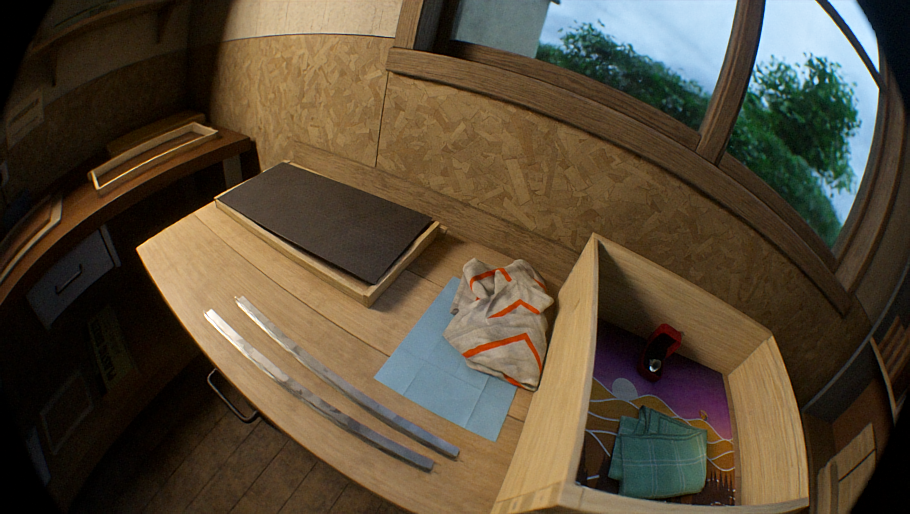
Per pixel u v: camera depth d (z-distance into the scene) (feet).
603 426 1.103
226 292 1.210
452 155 1.853
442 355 1.281
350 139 2.095
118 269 2.527
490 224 1.936
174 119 2.361
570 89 1.571
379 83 1.774
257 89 2.211
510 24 5.190
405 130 1.888
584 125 1.389
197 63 2.394
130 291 2.647
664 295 1.434
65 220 0.826
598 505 0.458
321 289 1.410
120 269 2.569
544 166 1.654
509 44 5.752
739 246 1.295
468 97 1.618
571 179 1.625
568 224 1.768
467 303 1.564
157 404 2.287
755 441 0.844
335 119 2.054
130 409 1.617
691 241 1.453
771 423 0.793
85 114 1.199
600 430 1.086
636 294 1.511
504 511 0.675
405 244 1.656
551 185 1.694
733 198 1.162
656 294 1.454
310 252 1.596
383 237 1.663
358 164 2.120
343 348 1.188
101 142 1.648
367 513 2.395
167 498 1.393
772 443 0.696
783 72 19.617
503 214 1.920
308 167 2.349
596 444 1.027
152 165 1.644
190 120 2.431
